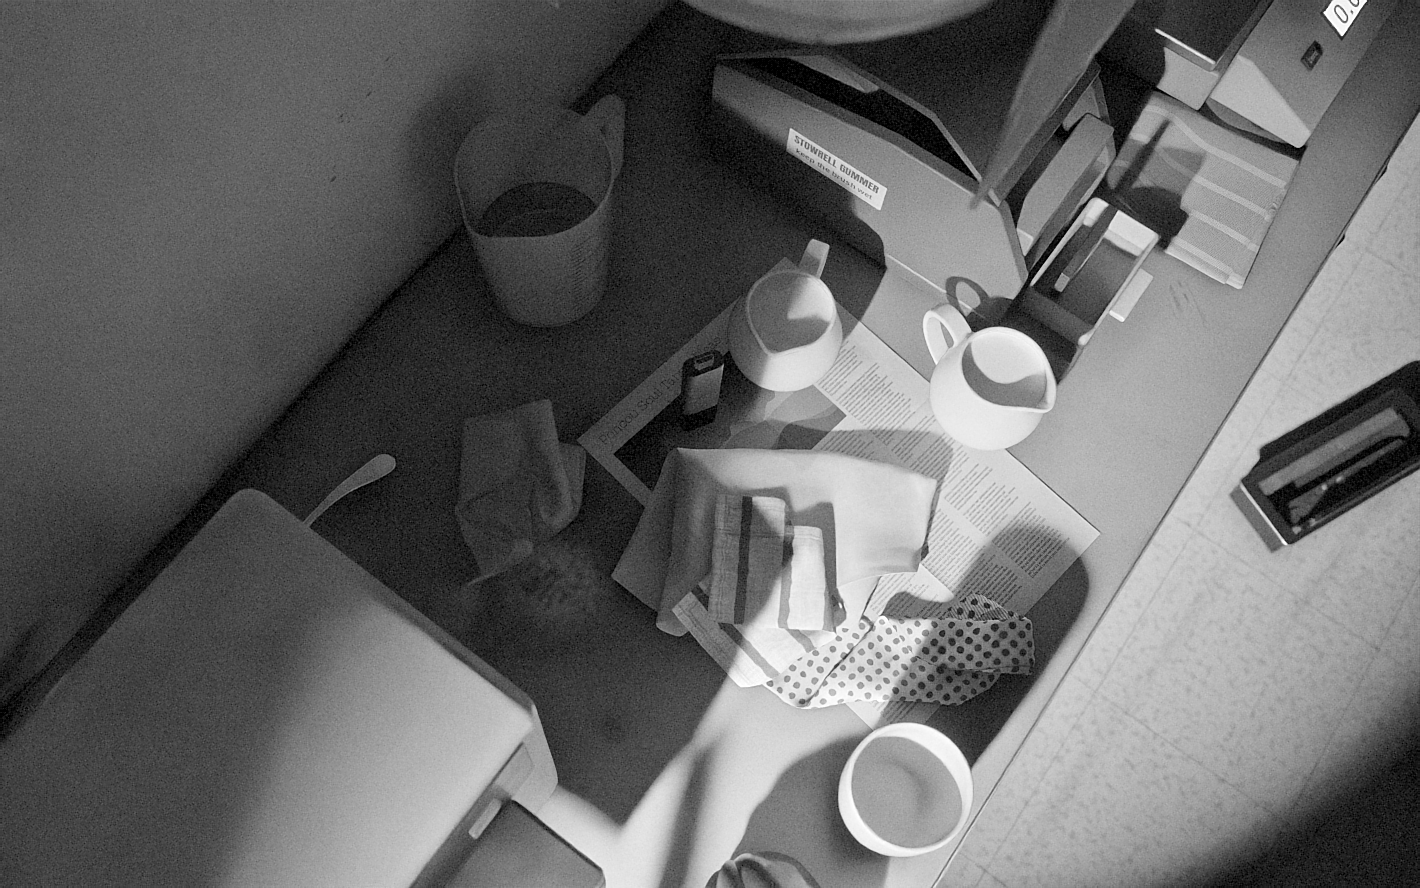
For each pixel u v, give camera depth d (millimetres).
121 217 735
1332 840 1819
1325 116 1170
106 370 806
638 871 908
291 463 1010
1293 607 1943
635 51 1167
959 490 1022
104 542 919
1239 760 1855
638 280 1081
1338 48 1147
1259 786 1843
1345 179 1145
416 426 1026
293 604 694
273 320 936
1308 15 1137
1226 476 2017
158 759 661
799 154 1043
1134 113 1150
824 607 954
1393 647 1926
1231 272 1097
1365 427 1978
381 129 909
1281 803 1835
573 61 1098
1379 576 1966
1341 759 1861
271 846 648
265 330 935
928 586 992
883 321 1076
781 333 989
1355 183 1144
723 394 1045
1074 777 1838
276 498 999
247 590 695
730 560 972
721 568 969
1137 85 1174
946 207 978
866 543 976
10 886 636
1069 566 1002
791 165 1062
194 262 817
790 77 1065
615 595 981
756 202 1114
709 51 1170
